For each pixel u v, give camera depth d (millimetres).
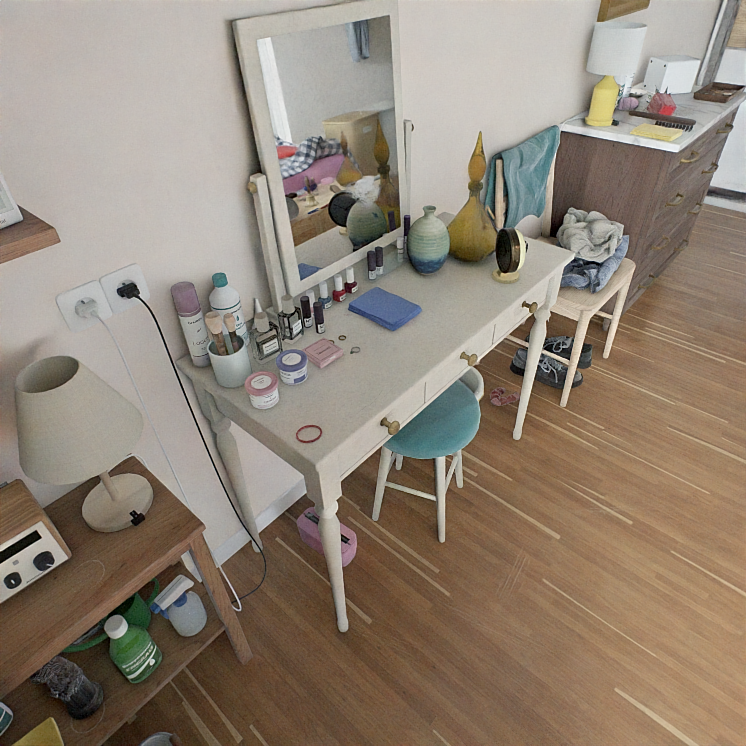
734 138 3251
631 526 1667
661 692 1310
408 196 1450
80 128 853
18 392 816
